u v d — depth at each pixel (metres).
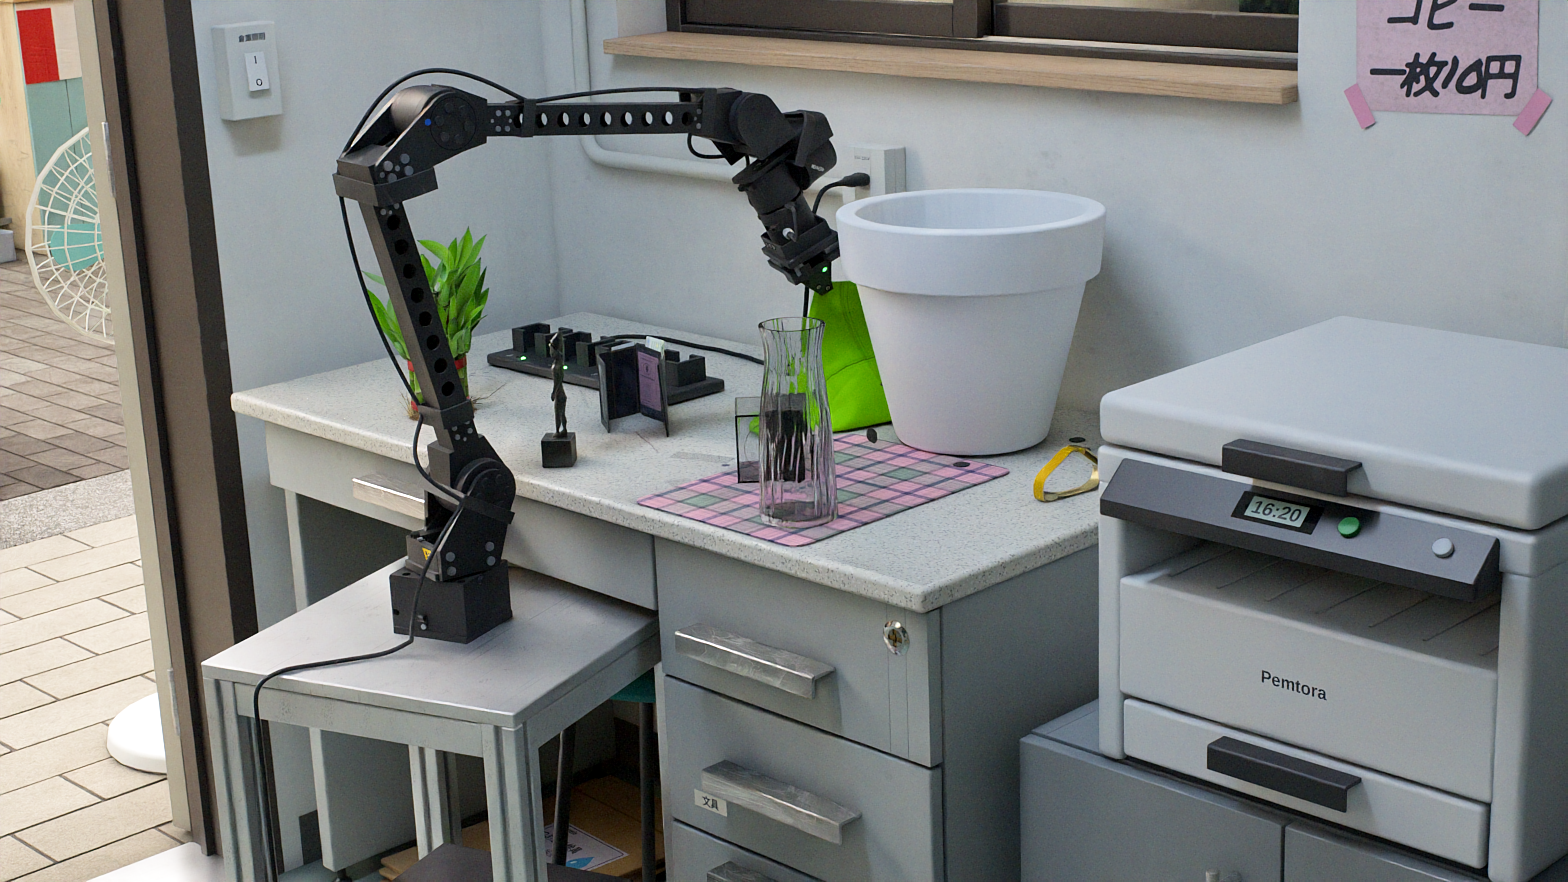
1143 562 2.098
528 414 2.775
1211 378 2.085
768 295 3.062
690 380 2.821
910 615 2.153
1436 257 2.334
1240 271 2.510
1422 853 1.920
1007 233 2.385
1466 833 1.871
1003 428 2.500
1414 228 2.345
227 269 2.984
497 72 3.240
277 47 2.982
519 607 2.508
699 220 3.129
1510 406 1.954
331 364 3.124
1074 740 2.184
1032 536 2.247
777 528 2.296
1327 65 2.376
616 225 3.258
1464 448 1.838
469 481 2.398
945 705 2.176
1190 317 2.572
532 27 3.271
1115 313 2.647
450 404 2.384
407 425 2.747
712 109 2.515
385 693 2.280
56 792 3.510
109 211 3.086
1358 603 1.989
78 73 7.892
